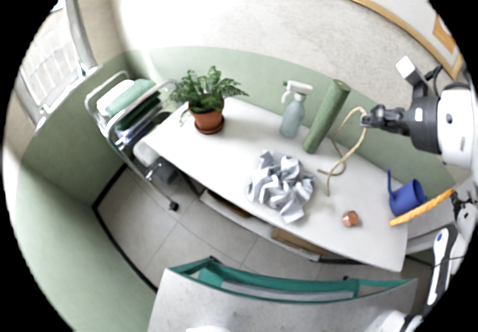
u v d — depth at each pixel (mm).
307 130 527
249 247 976
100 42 497
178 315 235
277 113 577
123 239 899
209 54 506
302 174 387
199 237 1001
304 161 449
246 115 558
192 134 499
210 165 433
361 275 752
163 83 548
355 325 170
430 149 78
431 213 547
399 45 150
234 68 511
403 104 247
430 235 456
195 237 998
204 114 410
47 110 319
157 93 622
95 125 806
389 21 123
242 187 398
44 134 348
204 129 485
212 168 428
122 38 611
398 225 303
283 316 249
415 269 551
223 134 501
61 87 392
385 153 394
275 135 505
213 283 657
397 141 331
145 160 794
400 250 249
